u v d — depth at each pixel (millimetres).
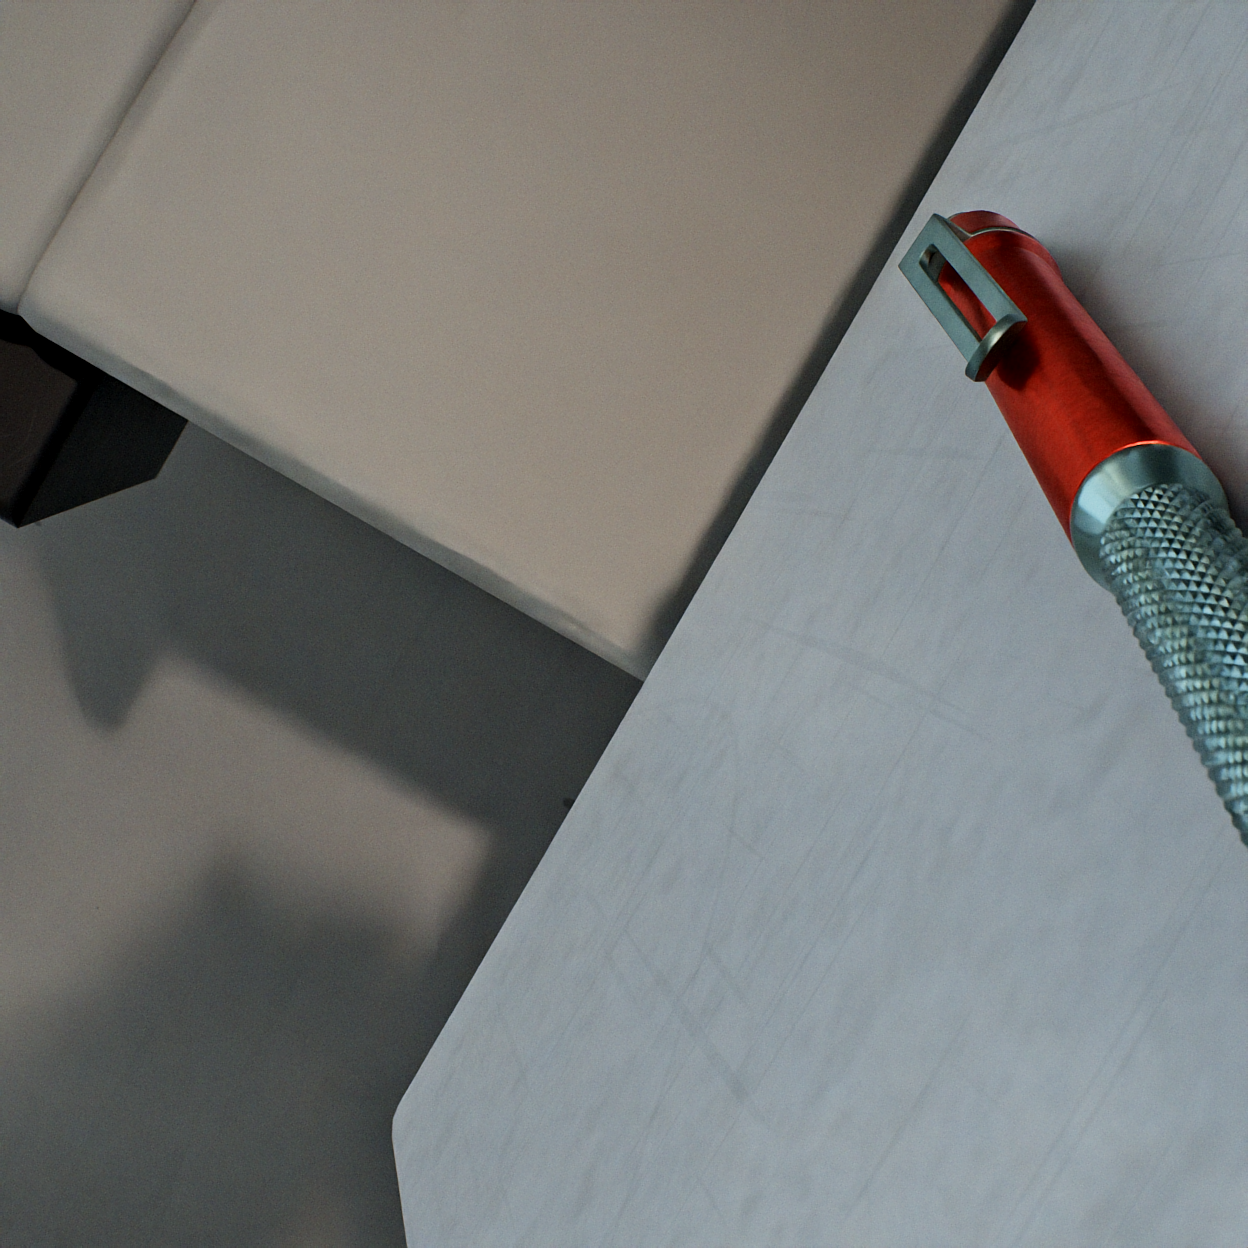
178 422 672
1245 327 135
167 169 335
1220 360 136
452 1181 206
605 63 345
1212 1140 89
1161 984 101
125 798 813
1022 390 140
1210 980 97
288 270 340
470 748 834
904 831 145
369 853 831
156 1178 830
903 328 223
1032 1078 108
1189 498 113
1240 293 139
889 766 155
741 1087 147
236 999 828
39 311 335
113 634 806
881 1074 126
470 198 343
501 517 350
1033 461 134
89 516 800
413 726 829
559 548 352
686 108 348
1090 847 117
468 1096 219
